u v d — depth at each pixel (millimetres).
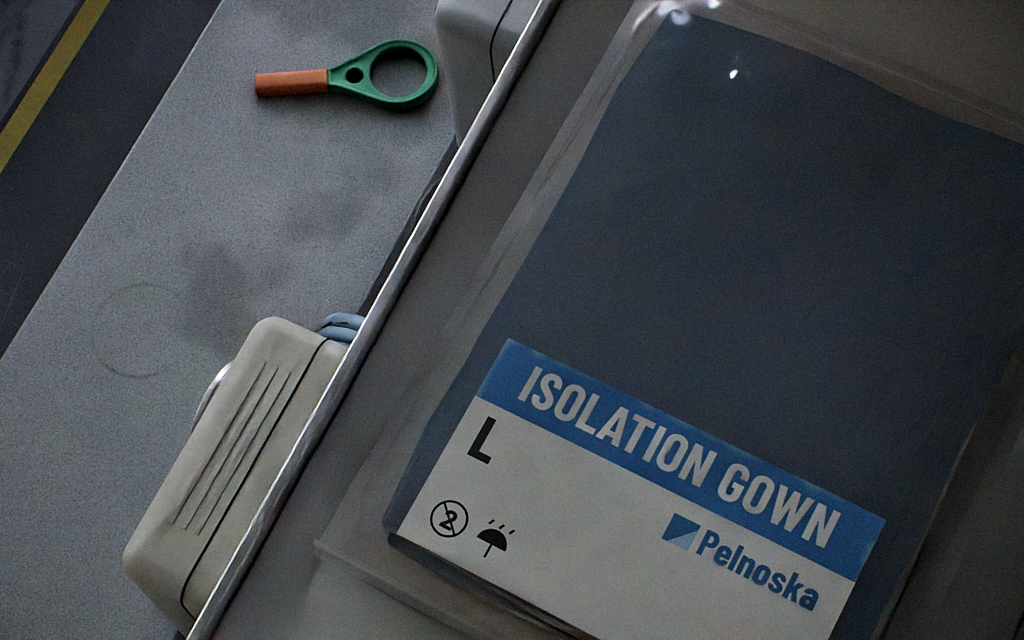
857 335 705
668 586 675
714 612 671
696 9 786
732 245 720
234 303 1550
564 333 712
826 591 671
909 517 682
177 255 1567
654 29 784
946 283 711
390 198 1576
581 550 680
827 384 698
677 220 725
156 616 1463
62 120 2635
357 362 735
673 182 731
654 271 718
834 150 733
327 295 1548
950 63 772
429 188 1450
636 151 737
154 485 1500
